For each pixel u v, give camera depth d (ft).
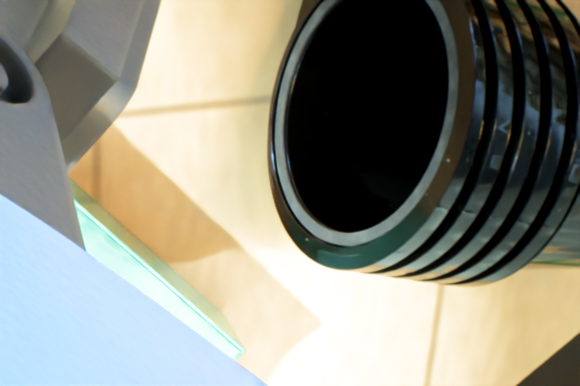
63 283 0.215
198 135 1.674
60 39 0.326
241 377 0.235
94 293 0.220
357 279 1.839
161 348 0.221
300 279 1.817
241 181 1.721
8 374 0.183
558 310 1.950
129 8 0.365
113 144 1.654
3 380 0.182
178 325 0.234
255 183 1.727
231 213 1.741
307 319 1.852
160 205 1.711
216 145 1.687
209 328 1.710
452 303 1.898
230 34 1.616
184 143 1.675
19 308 0.199
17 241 0.216
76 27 0.332
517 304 1.926
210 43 1.616
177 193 1.708
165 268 1.717
